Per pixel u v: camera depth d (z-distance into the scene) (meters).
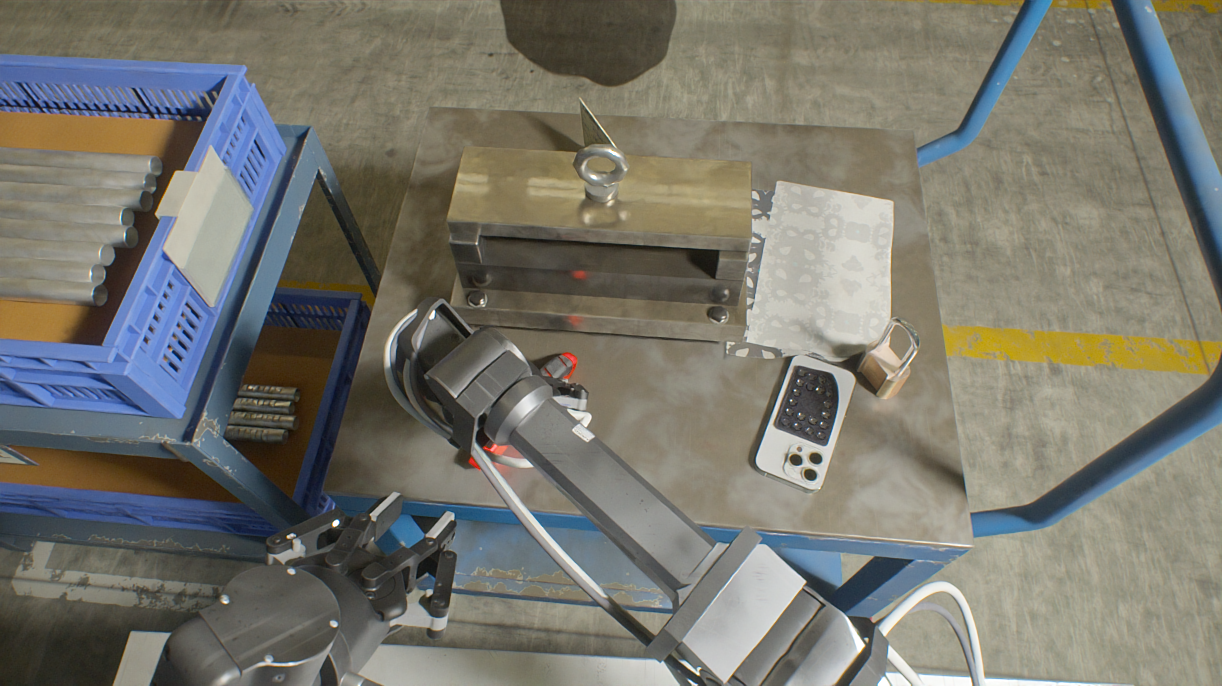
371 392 0.867
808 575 1.168
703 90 1.961
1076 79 1.944
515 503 0.553
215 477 0.909
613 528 0.501
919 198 0.983
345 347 1.294
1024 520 0.754
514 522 0.843
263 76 2.031
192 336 0.880
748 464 0.813
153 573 1.393
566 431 0.531
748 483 0.803
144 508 1.192
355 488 0.812
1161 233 1.702
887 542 0.777
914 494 0.792
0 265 0.852
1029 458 1.455
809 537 0.788
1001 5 2.090
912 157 1.017
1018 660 1.282
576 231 0.765
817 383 0.840
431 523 1.424
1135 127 1.858
